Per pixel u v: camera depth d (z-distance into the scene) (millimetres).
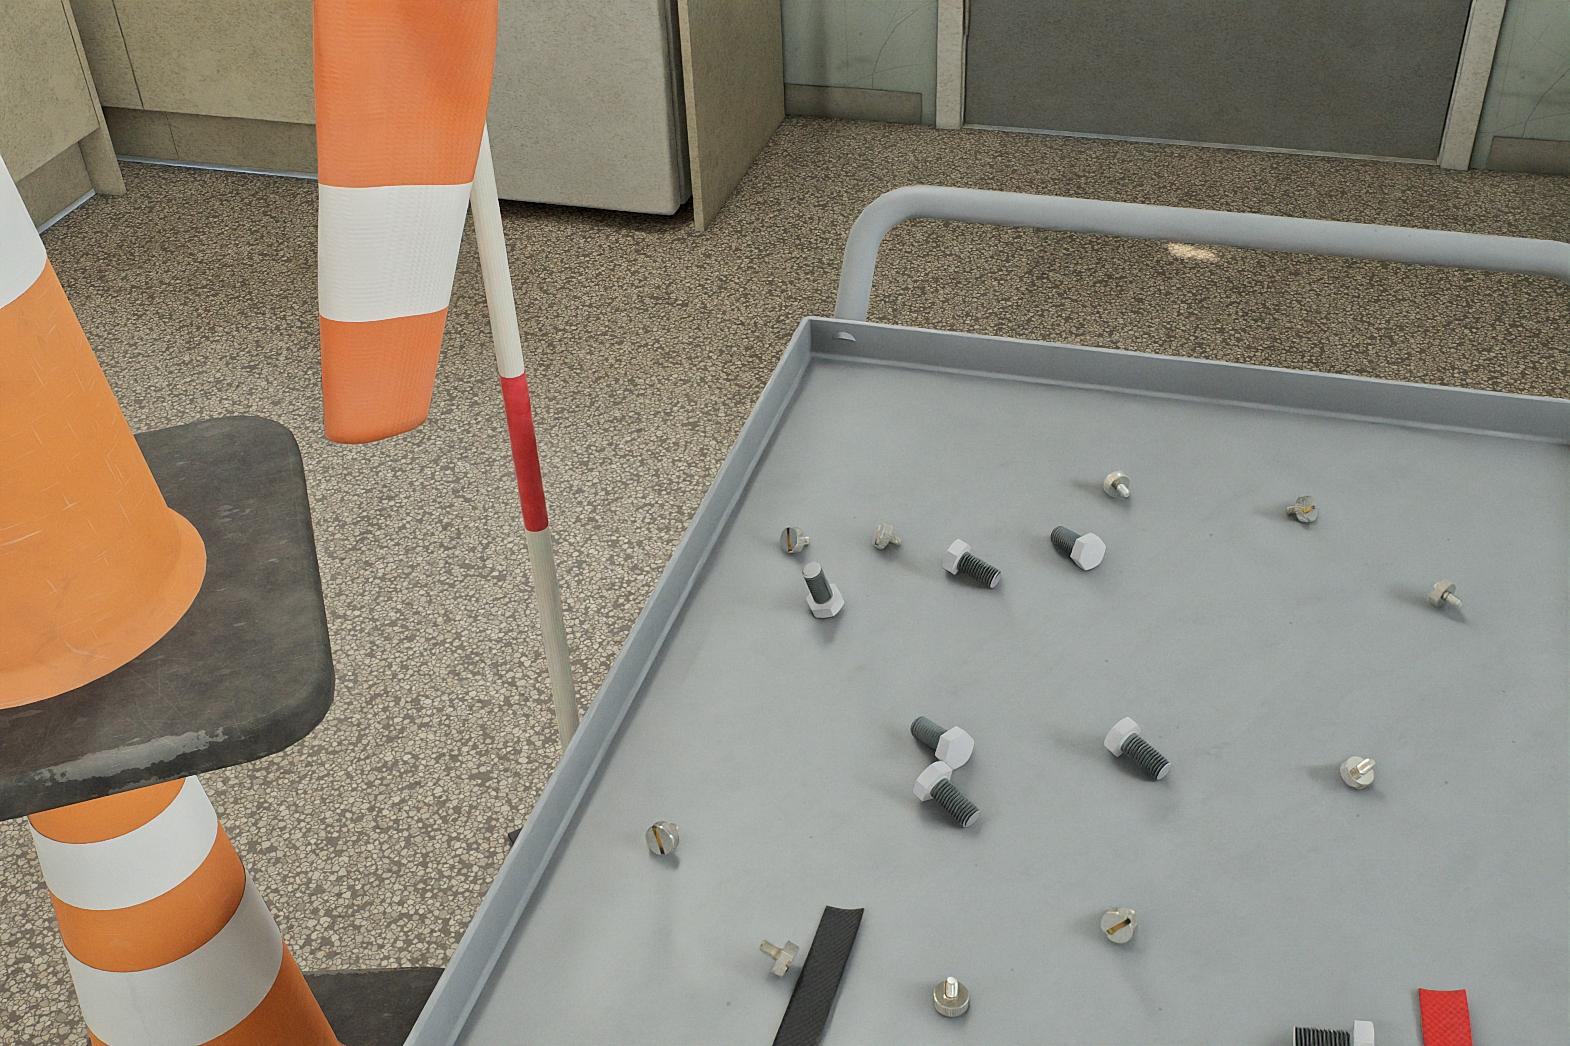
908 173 3322
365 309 1070
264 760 2037
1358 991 728
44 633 730
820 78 3519
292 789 1995
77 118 3220
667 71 2968
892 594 963
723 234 3136
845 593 965
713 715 886
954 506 1030
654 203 3106
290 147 3383
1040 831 811
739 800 835
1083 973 742
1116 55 3311
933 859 799
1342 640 915
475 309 2938
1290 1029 714
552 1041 723
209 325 2928
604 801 838
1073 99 3391
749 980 746
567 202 3159
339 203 1029
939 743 841
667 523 2400
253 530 831
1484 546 977
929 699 890
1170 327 2794
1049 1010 726
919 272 2985
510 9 2950
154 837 858
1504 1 3033
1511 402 1055
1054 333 2793
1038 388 1136
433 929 1814
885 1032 720
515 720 2078
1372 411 1086
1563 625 918
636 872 799
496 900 757
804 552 998
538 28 2957
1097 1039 713
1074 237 3071
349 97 1000
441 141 1054
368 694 2127
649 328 2859
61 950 1810
